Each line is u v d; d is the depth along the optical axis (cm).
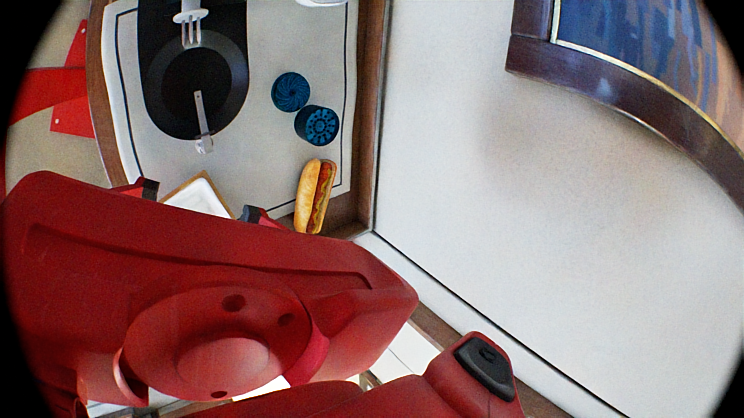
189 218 7.2
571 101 17.9
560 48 14.2
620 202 16.8
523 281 30.4
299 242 11.2
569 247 23.5
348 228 53.7
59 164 27.0
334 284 9.8
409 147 39.0
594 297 21.6
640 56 8.5
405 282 11.7
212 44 15.6
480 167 30.3
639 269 15.8
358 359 8.7
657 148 11.5
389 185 46.6
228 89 19.9
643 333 15.1
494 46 21.7
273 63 26.5
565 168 21.3
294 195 41.0
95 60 7.4
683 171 9.2
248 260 7.5
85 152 39.3
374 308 7.5
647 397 11.9
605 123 15.7
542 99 20.4
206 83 17.8
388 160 44.2
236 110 21.0
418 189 41.0
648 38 6.6
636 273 16.2
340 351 7.3
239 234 8.6
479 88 25.8
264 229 10.3
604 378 20.2
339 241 14.2
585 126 17.7
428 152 36.3
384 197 49.3
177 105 16.6
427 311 50.0
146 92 12.6
